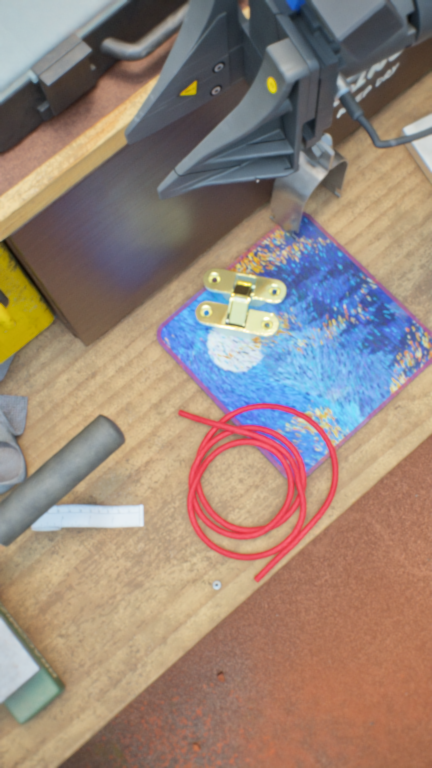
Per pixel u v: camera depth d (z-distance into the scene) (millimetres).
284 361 867
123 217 704
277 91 434
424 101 938
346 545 1656
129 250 761
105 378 874
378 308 877
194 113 653
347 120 882
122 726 1590
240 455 849
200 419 851
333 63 429
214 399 860
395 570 1641
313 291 884
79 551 832
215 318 854
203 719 1588
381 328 871
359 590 1635
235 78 528
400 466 1689
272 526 821
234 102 683
